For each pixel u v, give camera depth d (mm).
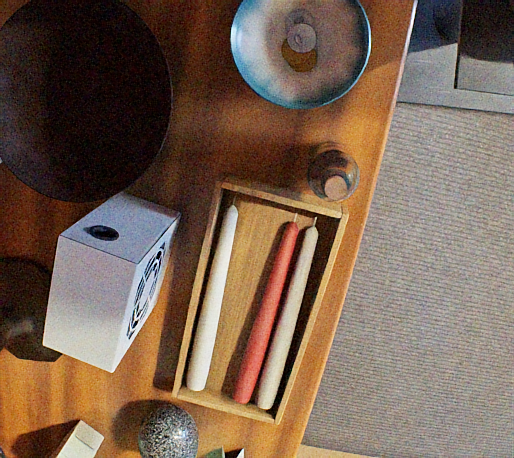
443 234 1207
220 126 426
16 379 552
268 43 393
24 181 410
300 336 470
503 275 1222
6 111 411
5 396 565
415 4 373
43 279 487
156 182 449
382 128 410
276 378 475
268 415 491
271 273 448
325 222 437
